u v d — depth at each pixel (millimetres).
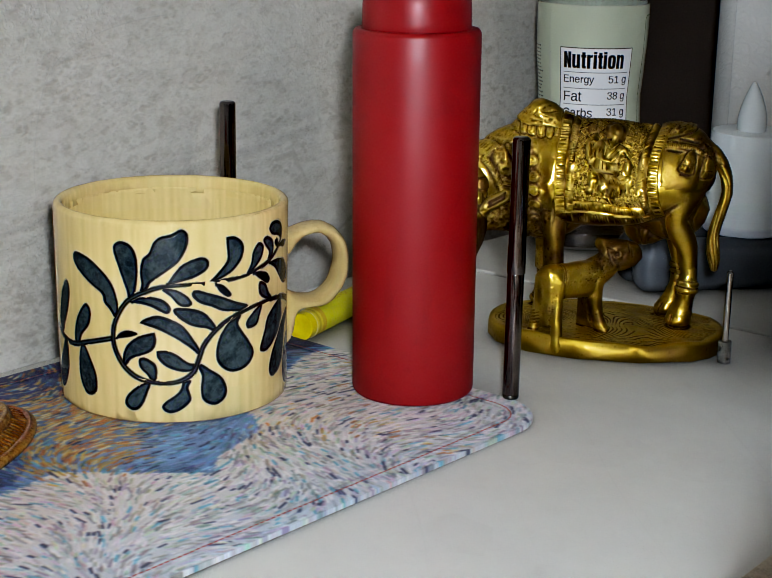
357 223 661
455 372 669
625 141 743
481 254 946
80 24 756
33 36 736
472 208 658
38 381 694
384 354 663
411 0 624
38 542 528
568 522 558
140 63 789
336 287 699
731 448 632
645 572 519
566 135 750
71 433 631
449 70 630
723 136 865
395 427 644
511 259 662
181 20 804
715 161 744
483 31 1000
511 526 554
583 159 745
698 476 602
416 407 668
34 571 507
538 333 750
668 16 1231
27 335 767
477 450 625
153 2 788
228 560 523
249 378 653
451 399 671
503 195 750
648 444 635
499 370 727
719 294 864
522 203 655
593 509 570
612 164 739
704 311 830
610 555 532
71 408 660
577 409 675
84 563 513
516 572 518
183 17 805
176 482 582
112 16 769
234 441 625
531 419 656
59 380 696
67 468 594
